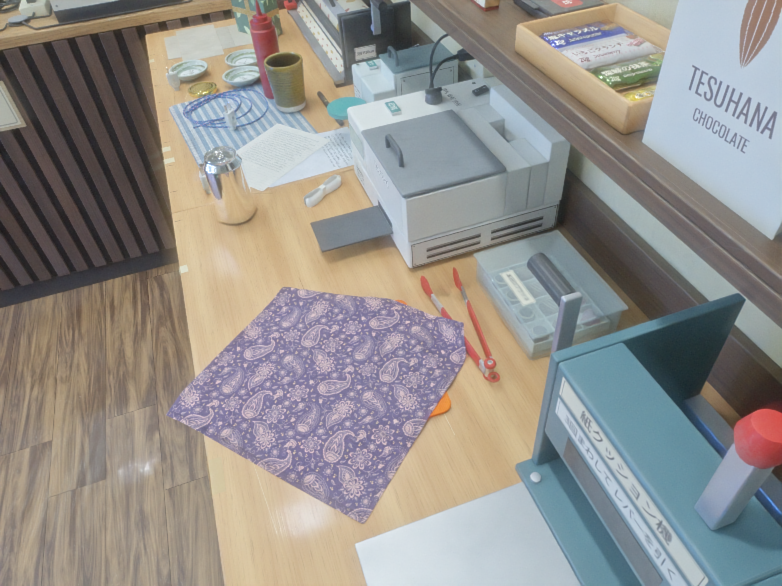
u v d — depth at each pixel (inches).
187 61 60.77
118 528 62.25
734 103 17.00
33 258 83.23
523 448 28.30
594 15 27.12
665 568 18.60
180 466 66.90
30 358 79.97
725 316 23.80
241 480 28.08
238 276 38.31
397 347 32.92
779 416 14.43
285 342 33.71
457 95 41.63
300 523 26.41
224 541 26.06
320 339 33.71
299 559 25.30
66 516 63.59
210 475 28.36
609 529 21.59
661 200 18.85
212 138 50.97
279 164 47.41
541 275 23.43
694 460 18.81
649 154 20.55
